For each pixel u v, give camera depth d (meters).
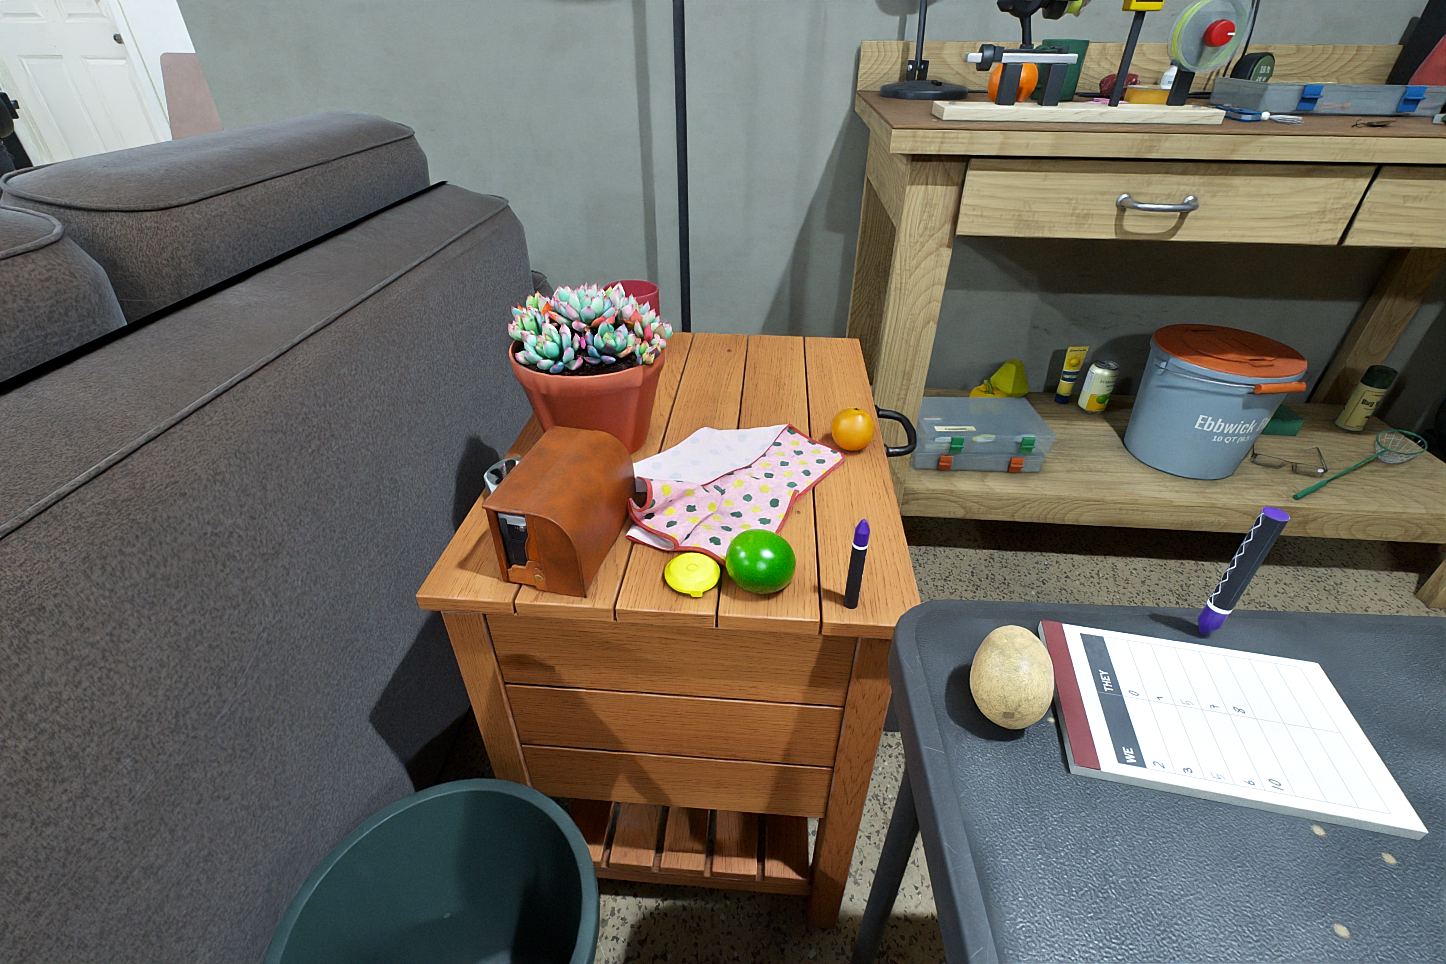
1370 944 0.271
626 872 0.882
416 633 0.870
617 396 0.696
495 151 1.589
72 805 0.437
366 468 0.743
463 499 0.984
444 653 0.955
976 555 1.556
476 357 1.009
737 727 0.679
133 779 0.479
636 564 0.618
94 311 0.578
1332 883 0.290
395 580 0.811
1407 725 0.356
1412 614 1.408
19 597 0.404
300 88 1.545
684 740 0.699
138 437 0.494
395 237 0.888
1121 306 1.679
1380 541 1.607
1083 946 0.270
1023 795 0.322
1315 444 1.552
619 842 0.892
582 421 0.709
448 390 0.925
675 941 0.899
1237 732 0.344
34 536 0.419
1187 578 1.496
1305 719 0.351
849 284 1.702
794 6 1.384
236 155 0.769
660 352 0.719
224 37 1.498
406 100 1.542
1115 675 0.374
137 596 0.476
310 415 0.649
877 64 1.399
